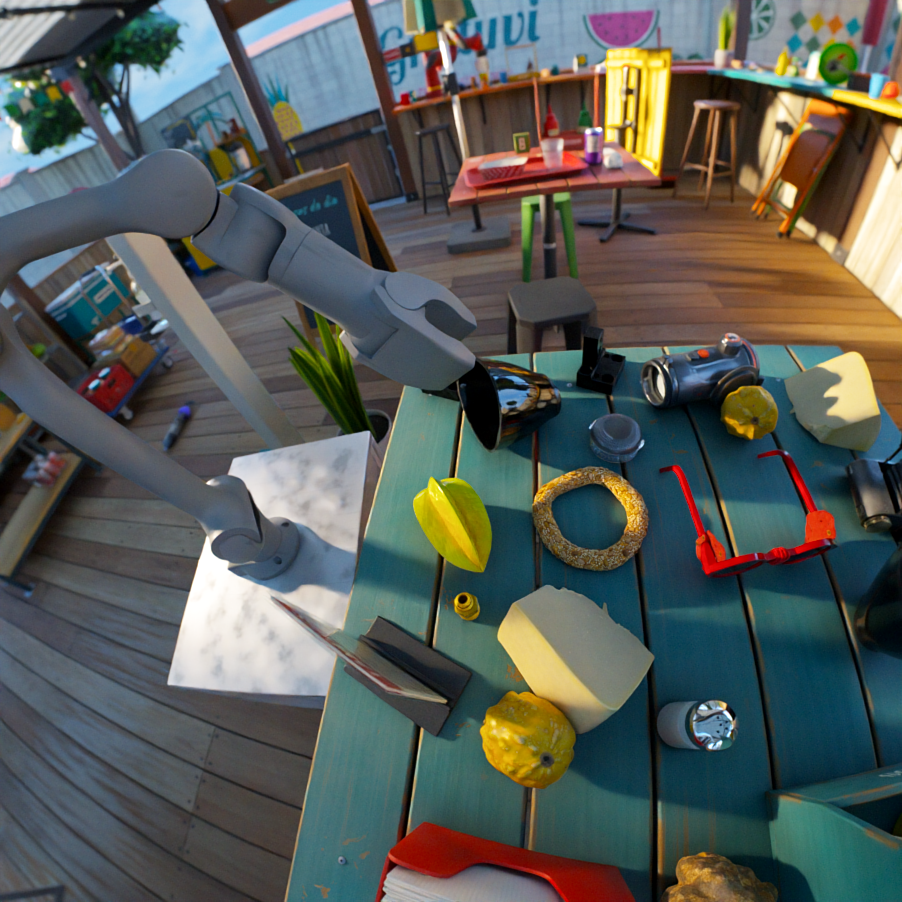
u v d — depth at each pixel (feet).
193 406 6.987
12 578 4.675
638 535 1.111
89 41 7.242
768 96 6.131
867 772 0.579
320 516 1.886
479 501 1.216
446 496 1.160
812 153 5.068
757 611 0.924
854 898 0.320
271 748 3.018
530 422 1.331
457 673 1.031
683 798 0.711
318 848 0.801
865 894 0.304
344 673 1.106
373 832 0.813
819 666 0.782
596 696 0.745
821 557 0.949
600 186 3.323
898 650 0.590
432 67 8.099
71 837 2.552
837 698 0.719
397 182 11.815
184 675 1.492
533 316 3.619
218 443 5.999
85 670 3.855
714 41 14.397
